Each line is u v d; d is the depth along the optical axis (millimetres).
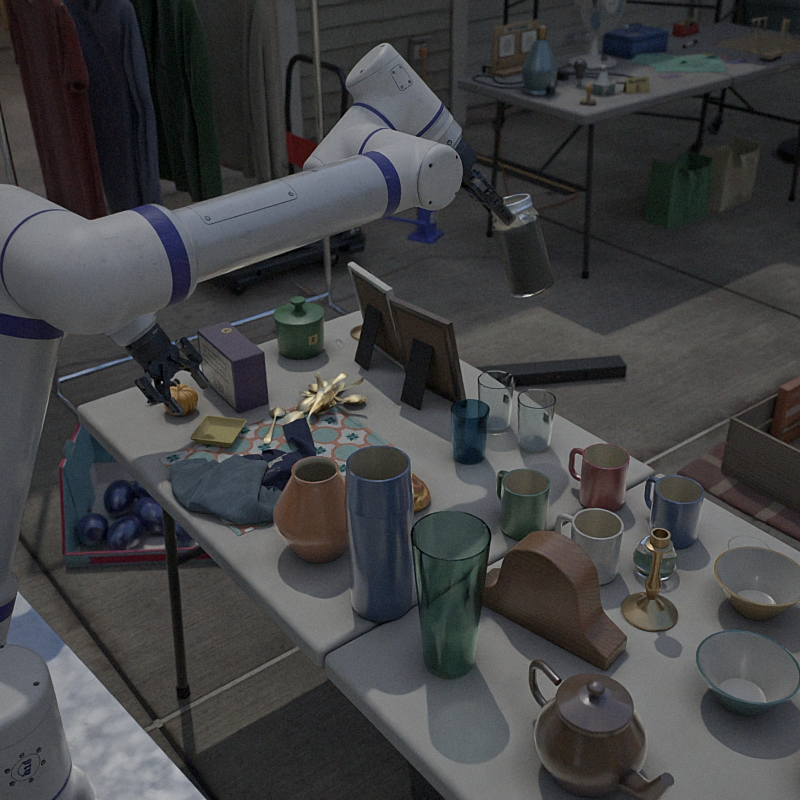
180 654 2352
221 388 2122
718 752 1347
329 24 5579
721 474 3149
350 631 1546
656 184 4869
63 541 2797
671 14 7582
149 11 3152
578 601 1450
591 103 4044
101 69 3145
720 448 3271
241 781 2211
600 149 5983
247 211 1348
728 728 1381
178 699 2411
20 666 1349
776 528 2929
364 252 4707
